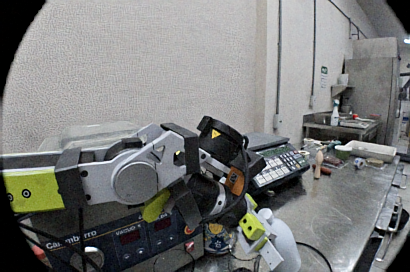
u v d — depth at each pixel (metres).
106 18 0.765
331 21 2.206
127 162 0.174
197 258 0.524
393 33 4.051
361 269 0.516
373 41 2.223
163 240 0.421
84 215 0.308
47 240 0.270
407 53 4.927
